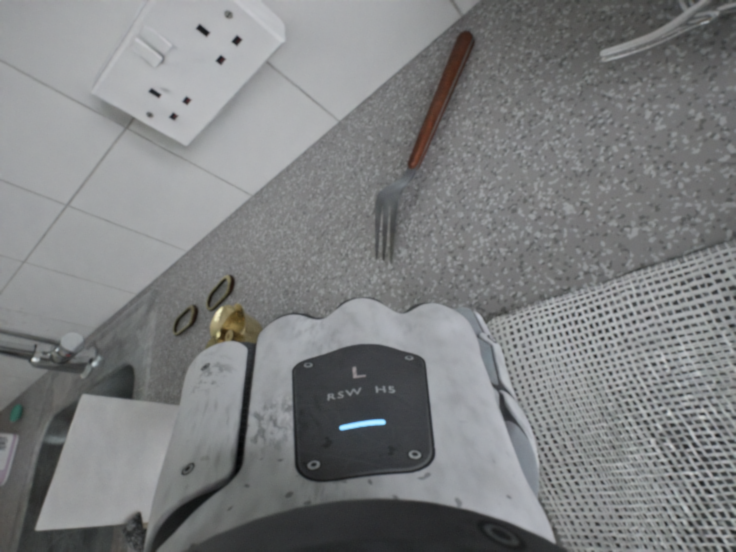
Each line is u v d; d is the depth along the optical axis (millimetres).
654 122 245
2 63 363
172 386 523
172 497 71
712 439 185
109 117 419
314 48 387
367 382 89
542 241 267
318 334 113
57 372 837
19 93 387
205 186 512
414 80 397
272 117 442
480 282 287
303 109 439
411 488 64
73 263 603
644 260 227
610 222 244
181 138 412
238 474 71
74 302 688
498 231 290
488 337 156
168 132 404
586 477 211
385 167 387
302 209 454
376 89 430
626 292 224
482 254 293
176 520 67
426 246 327
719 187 214
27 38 349
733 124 219
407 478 66
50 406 805
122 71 350
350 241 387
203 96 378
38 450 779
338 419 80
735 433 184
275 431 79
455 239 311
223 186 515
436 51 389
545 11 321
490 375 130
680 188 226
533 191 282
